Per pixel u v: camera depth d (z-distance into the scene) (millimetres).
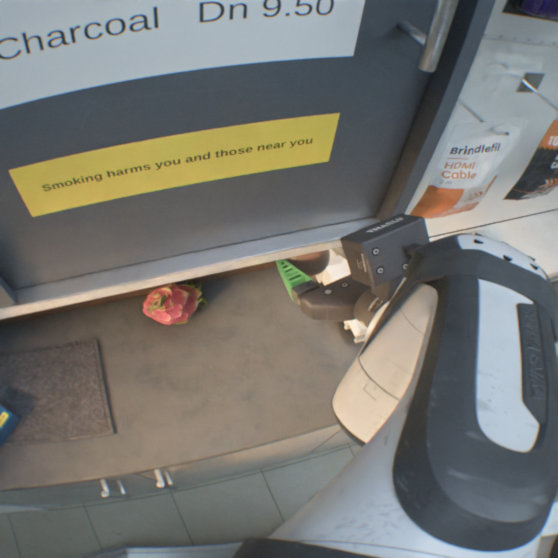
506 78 515
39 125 275
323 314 466
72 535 1235
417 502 110
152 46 251
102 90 269
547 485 112
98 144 308
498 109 571
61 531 1238
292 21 262
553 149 511
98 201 359
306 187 429
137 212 388
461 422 130
